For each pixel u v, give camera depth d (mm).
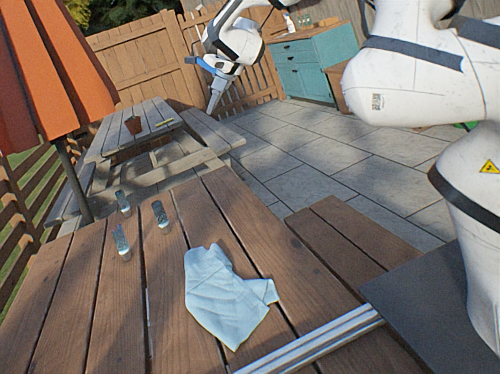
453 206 369
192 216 916
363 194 1862
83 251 935
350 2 3303
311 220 1167
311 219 1172
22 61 1347
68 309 715
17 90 1313
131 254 836
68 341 627
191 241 801
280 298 553
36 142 1308
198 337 536
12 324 734
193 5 9488
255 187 2378
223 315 552
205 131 2783
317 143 2736
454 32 338
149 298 660
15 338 687
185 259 717
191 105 4232
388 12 386
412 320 425
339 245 1007
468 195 343
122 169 3915
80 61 1362
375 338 443
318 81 3444
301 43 3489
